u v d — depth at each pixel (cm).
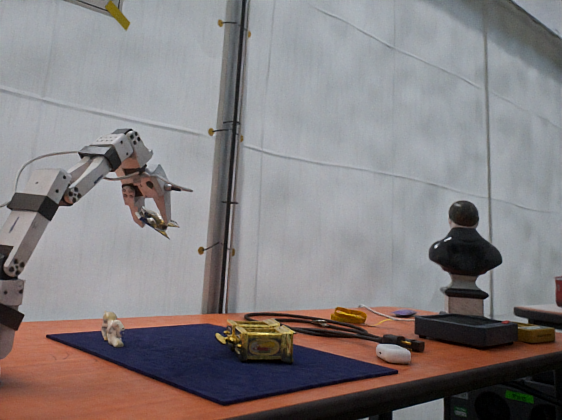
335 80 178.8
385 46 200.2
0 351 64.6
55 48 116.6
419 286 197.7
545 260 275.0
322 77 174.8
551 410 150.5
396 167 196.7
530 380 156.2
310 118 168.1
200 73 141.9
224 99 146.1
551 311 204.4
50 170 73.6
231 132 146.5
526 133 276.5
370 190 184.6
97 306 116.4
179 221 132.6
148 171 86.6
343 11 185.8
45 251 110.4
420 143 209.0
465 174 229.3
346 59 184.1
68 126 116.5
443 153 219.4
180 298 130.3
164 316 122.1
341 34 183.7
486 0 261.7
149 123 130.0
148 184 86.4
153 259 126.7
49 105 114.3
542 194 281.8
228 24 150.2
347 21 186.7
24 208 70.6
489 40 259.7
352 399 70.5
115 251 120.6
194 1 143.1
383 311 163.4
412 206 200.6
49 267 110.6
